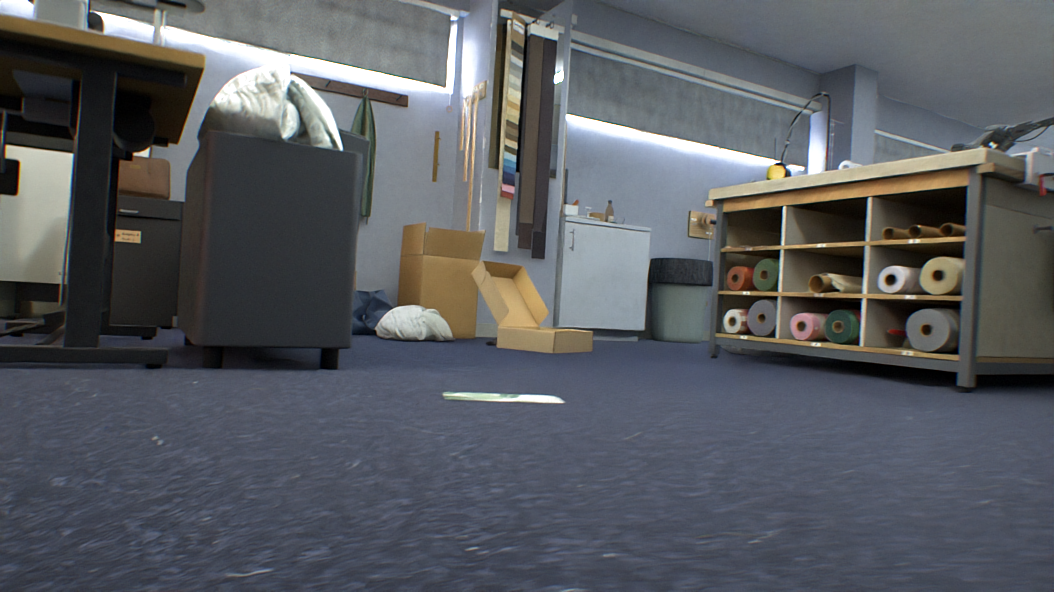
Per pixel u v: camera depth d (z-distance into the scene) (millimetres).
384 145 4187
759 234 3554
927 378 2923
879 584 583
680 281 4793
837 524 749
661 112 5163
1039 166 2404
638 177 5139
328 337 1889
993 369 2424
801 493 874
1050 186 2446
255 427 1077
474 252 3778
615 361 2836
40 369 1568
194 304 1783
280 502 710
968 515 814
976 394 2334
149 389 1383
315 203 1863
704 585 560
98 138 1631
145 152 3472
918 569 624
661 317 4894
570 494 807
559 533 667
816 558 639
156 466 816
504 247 4111
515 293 3575
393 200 4223
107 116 1639
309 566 550
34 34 1507
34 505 650
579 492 818
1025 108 6535
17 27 1492
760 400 1816
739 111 5553
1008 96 6233
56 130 2102
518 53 4076
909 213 2825
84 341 1628
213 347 1777
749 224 3506
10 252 3209
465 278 3766
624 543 650
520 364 2441
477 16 4249
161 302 3084
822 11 4761
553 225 4319
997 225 2413
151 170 3106
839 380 2569
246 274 1782
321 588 511
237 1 3709
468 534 649
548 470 917
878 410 1752
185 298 2090
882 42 5220
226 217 1755
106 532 594
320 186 1869
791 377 2575
